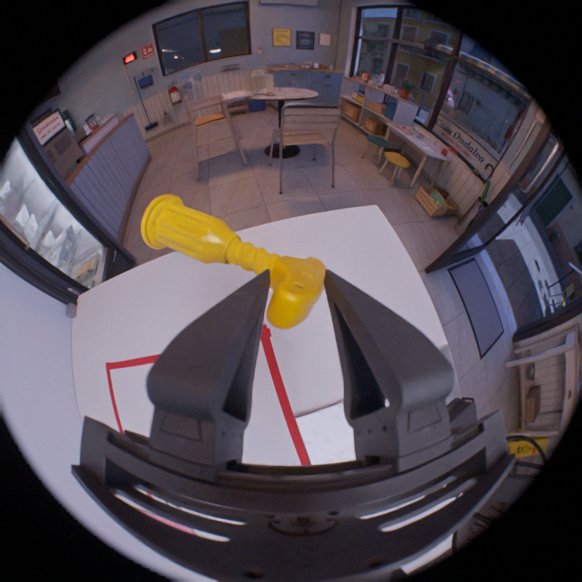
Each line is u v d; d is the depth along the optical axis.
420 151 1.306
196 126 1.205
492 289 1.231
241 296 0.075
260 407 0.333
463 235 0.825
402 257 0.459
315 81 2.000
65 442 0.139
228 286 0.427
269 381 0.353
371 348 0.055
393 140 1.779
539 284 1.270
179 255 0.460
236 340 0.054
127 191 1.475
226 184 1.623
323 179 1.643
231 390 0.071
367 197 1.563
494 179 0.866
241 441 0.059
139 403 0.316
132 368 0.347
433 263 1.164
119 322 0.388
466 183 1.243
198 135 2.200
